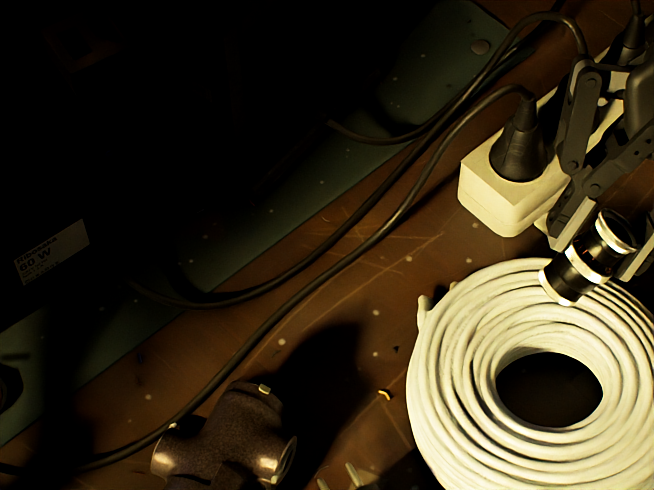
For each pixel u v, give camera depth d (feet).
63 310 2.866
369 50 3.138
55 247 2.725
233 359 2.796
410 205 3.039
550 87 3.232
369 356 2.829
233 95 2.686
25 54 2.829
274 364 2.814
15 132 2.717
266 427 2.553
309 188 3.050
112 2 3.341
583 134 2.267
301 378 2.798
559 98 2.925
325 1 2.829
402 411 2.762
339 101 3.137
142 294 2.891
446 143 2.756
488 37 3.305
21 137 2.710
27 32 3.282
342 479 2.679
